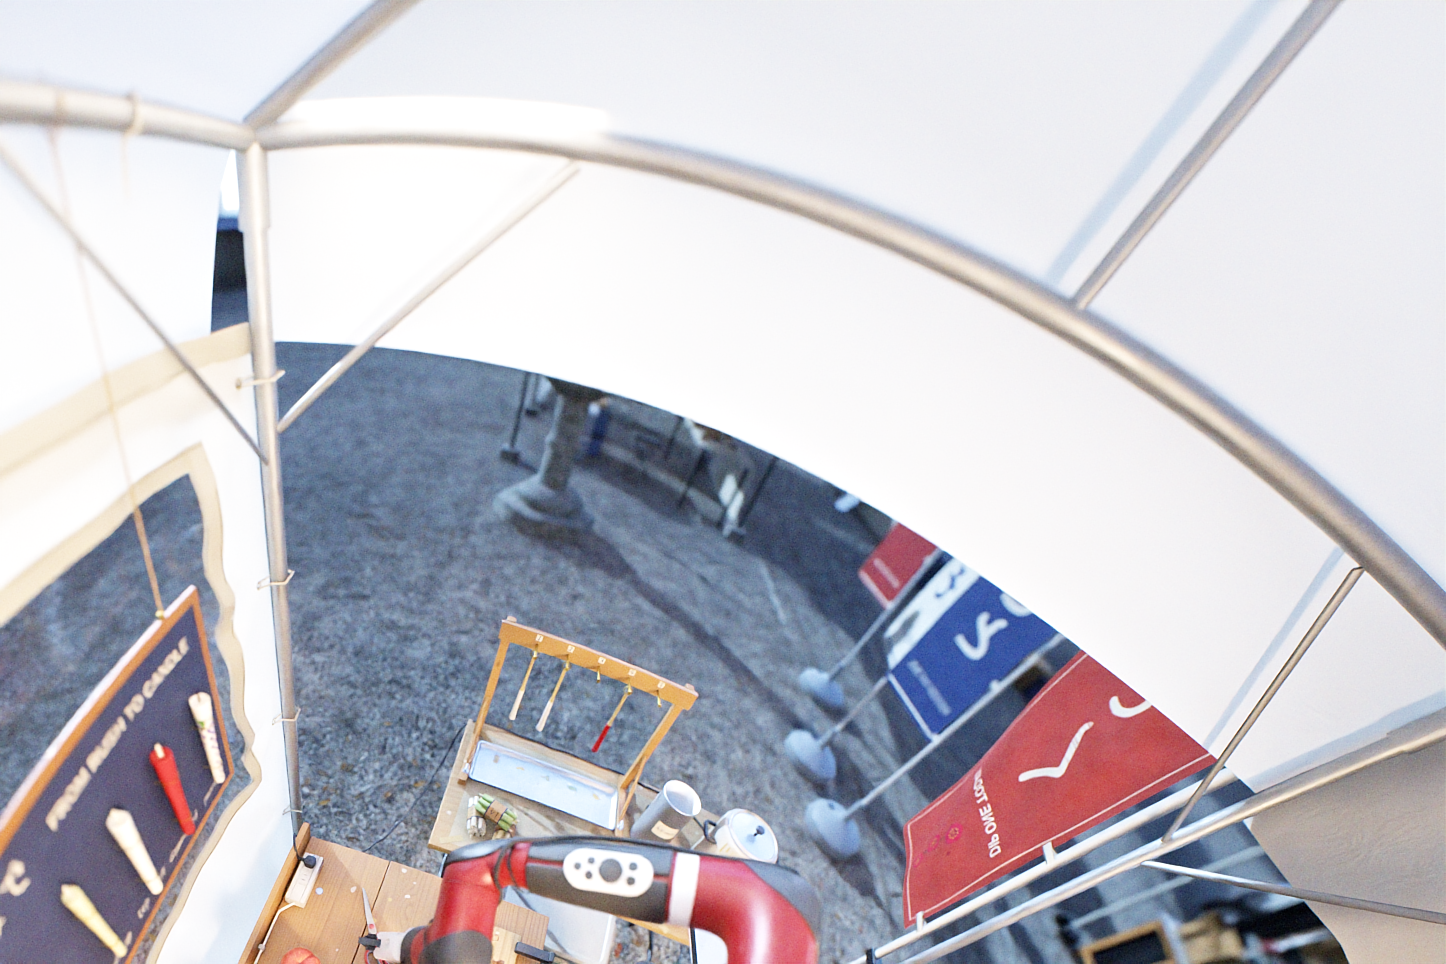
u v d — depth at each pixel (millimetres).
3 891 426
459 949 687
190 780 699
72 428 287
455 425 4276
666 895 542
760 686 2648
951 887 690
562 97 138
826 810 2135
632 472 4031
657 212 185
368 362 5667
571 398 2321
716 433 2972
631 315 264
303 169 221
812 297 187
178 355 295
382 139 180
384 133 175
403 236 260
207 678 631
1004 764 564
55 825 466
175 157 187
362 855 1194
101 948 627
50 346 249
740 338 241
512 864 661
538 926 1131
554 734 2405
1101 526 175
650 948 1736
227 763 793
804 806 2287
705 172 141
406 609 2747
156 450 390
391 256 280
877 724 2639
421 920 1136
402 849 2127
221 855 996
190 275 302
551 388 5503
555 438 2633
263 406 438
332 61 137
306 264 302
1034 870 494
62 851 490
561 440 2618
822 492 4914
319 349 6171
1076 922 1907
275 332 376
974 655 1186
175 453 418
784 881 458
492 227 226
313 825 2193
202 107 152
